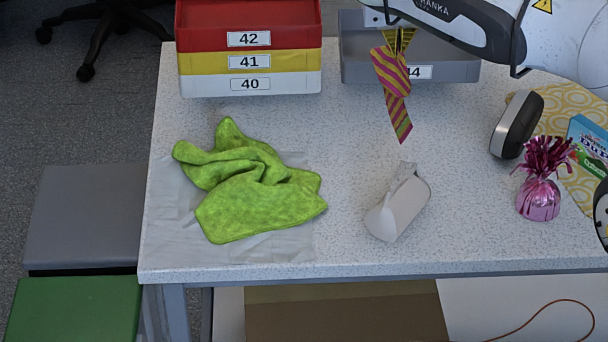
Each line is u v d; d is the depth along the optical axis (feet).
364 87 5.888
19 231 8.976
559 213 5.082
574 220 5.044
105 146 9.867
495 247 4.902
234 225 4.993
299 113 5.702
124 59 10.984
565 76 2.913
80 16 10.982
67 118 10.201
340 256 4.858
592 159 5.247
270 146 5.416
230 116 5.682
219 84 5.502
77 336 5.747
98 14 10.964
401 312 6.261
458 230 4.991
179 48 5.329
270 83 5.515
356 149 5.463
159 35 10.764
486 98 5.806
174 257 4.850
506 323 7.122
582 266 4.905
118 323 5.819
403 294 6.372
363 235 4.965
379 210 4.832
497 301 7.277
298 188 5.027
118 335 5.752
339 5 10.276
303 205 5.019
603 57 2.700
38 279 6.079
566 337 7.026
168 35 10.794
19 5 11.817
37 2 11.866
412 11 3.169
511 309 7.219
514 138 5.248
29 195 9.333
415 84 5.910
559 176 5.278
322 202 5.079
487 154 5.430
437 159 5.399
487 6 2.907
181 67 5.413
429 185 5.242
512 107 5.391
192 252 4.875
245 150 5.078
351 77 5.609
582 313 7.190
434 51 5.869
